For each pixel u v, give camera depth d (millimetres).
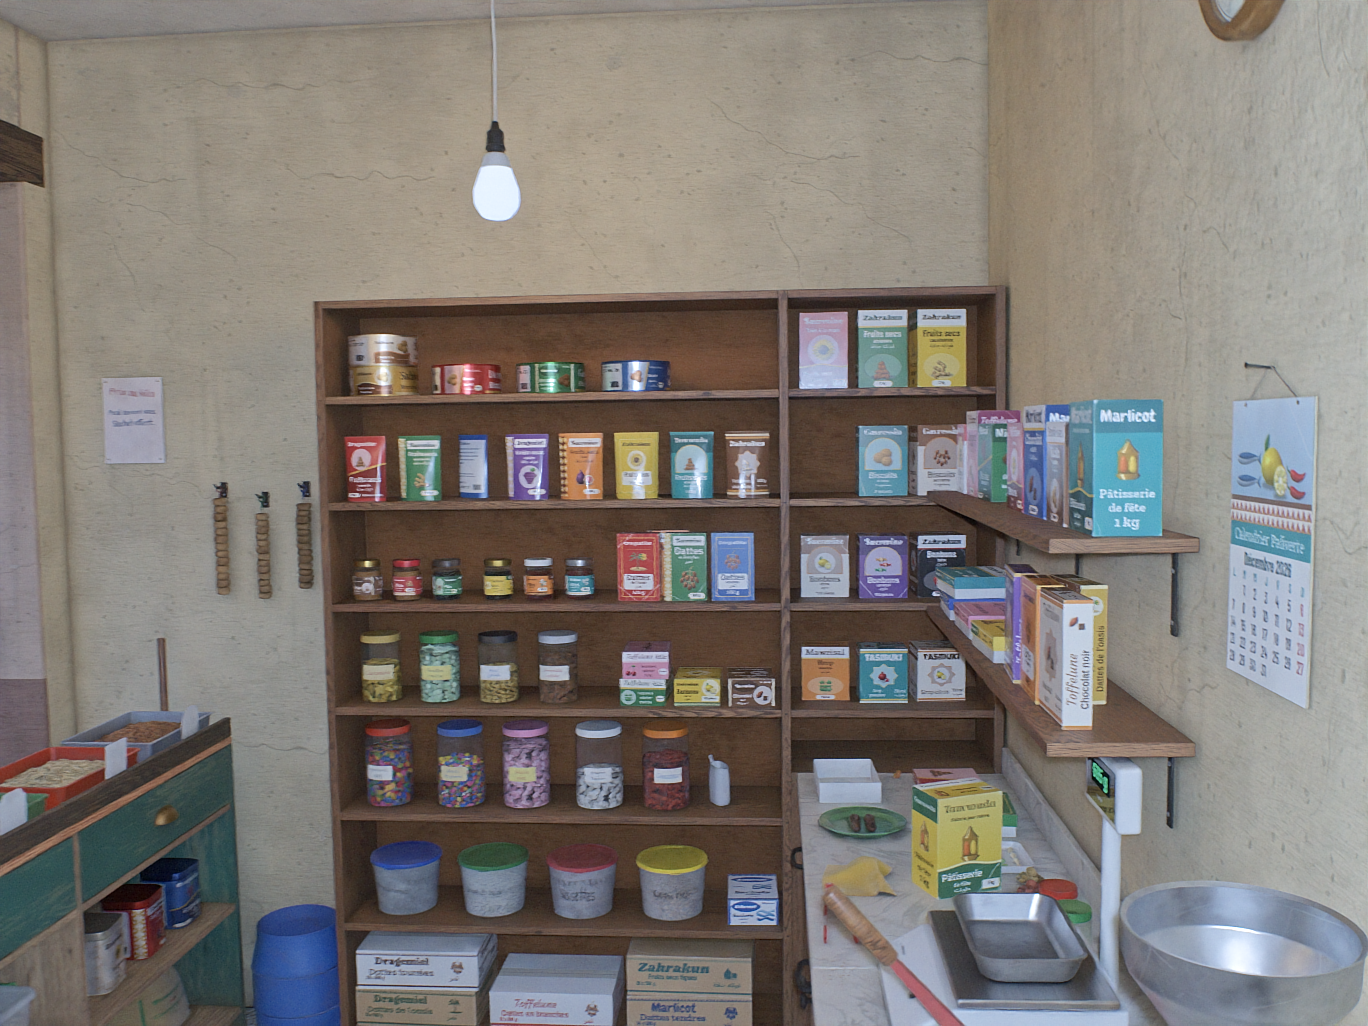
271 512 3553
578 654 3502
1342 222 1256
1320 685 1320
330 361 3246
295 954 3354
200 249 3513
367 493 3264
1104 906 1779
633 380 3185
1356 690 1236
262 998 3372
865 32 3328
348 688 3362
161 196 3511
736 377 3411
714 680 3216
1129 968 1044
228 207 3498
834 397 3205
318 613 3564
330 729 3264
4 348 3424
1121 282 2068
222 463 3554
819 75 3346
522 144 3421
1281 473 1409
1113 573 2137
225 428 3546
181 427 3556
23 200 3402
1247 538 1512
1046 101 2610
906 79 3329
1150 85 1891
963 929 1784
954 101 3323
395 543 3519
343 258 3483
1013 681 2119
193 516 3572
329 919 3567
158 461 3562
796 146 3364
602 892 3327
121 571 3602
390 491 3509
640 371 3185
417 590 3286
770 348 3398
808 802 2881
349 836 3354
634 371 3183
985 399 3226
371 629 3543
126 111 3501
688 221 3402
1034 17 2713
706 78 3370
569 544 3481
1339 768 1274
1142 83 1932
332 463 3256
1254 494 1490
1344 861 1262
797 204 3376
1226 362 1591
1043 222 2658
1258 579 1478
